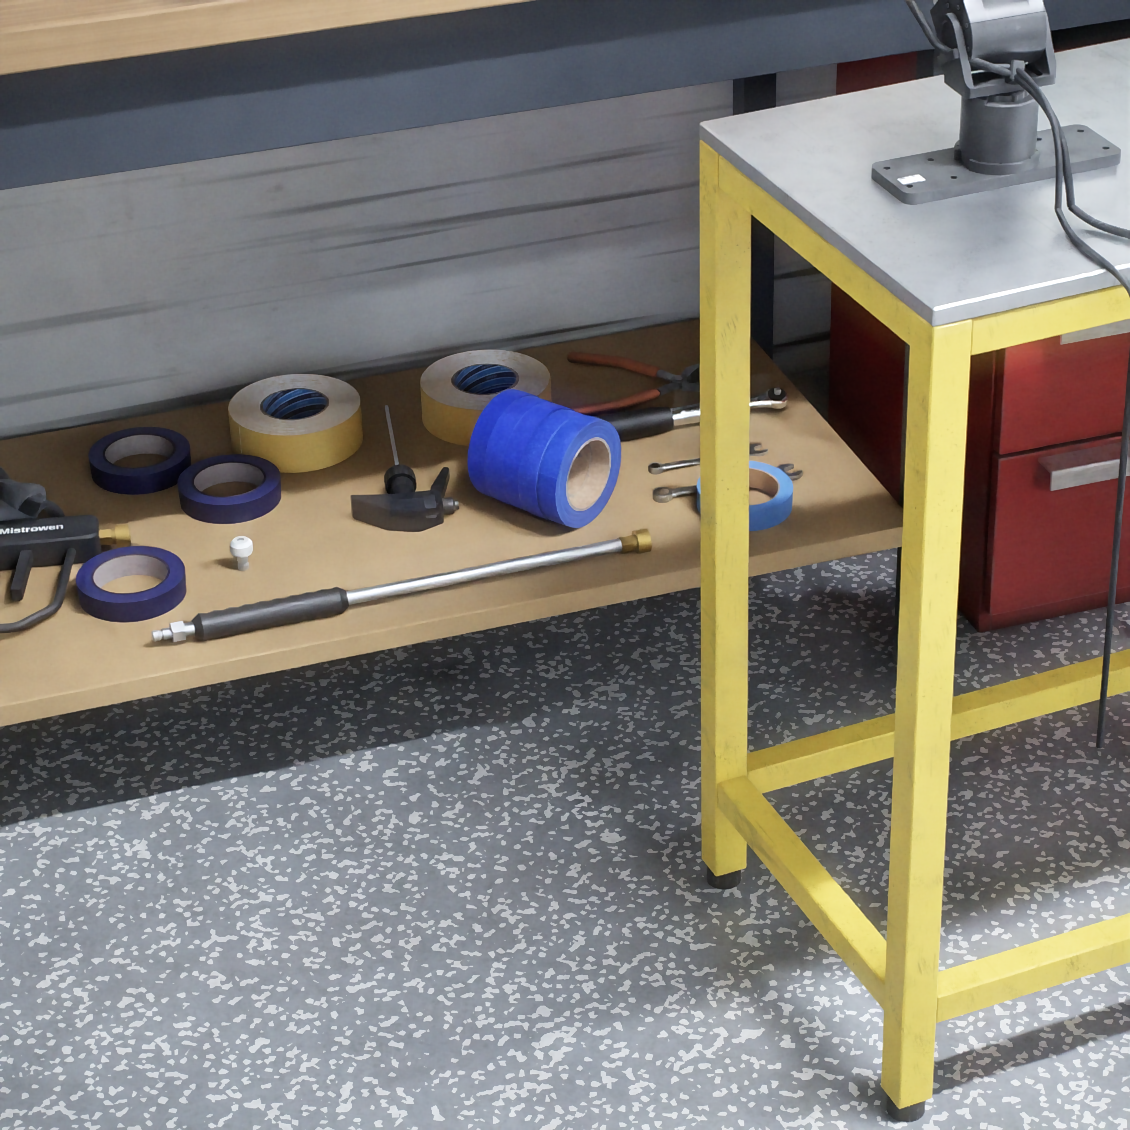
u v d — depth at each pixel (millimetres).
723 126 2430
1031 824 2915
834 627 3246
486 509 3099
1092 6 2790
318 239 3293
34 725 3121
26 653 2876
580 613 3287
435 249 3347
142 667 2847
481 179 3321
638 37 2651
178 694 3165
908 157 2337
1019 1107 2555
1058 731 3057
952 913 2794
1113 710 3088
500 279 3394
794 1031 2651
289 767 3039
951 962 2730
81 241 3201
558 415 3026
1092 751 3023
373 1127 2555
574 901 2827
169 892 2858
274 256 3285
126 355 3287
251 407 3211
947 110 2446
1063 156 2228
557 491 2996
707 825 2809
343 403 3214
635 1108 2567
